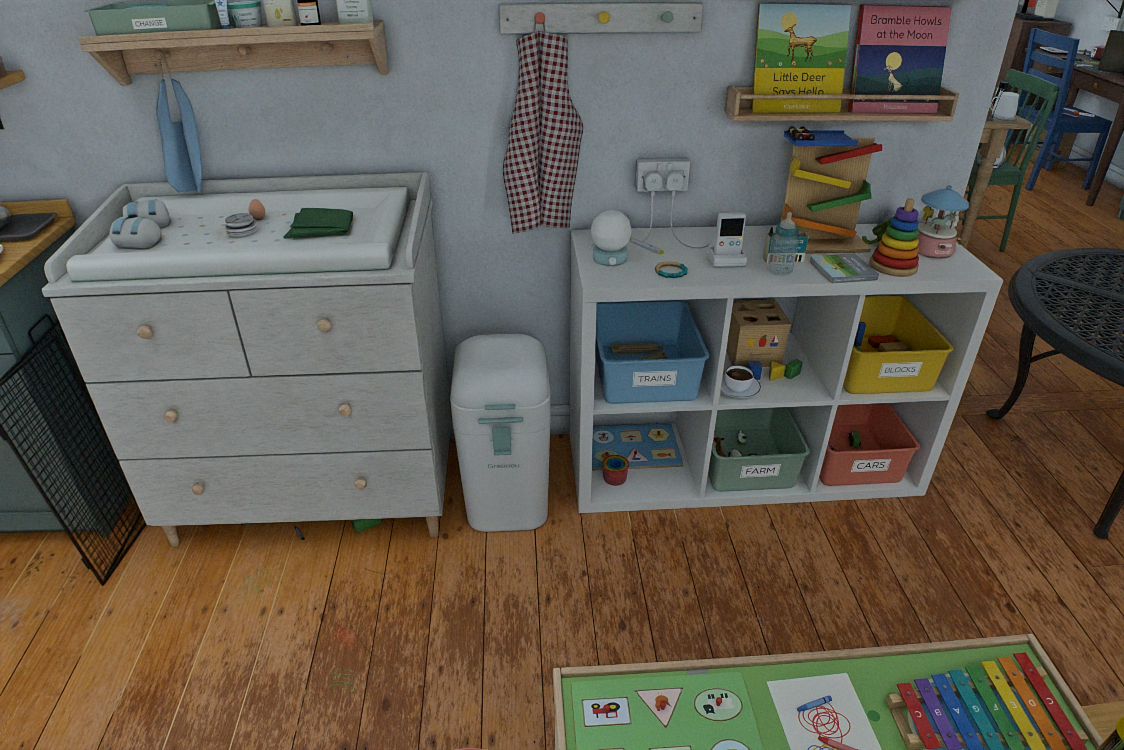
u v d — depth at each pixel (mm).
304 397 1851
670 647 1876
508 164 1995
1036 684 1215
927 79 1945
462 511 2290
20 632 1896
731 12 1874
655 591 2027
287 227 1860
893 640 1881
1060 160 4629
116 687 1768
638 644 1884
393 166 2052
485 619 1951
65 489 2050
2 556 2119
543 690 1776
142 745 1645
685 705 1224
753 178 2131
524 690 1776
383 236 1740
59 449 1972
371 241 1727
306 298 1697
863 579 2052
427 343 1941
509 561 2120
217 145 1986
